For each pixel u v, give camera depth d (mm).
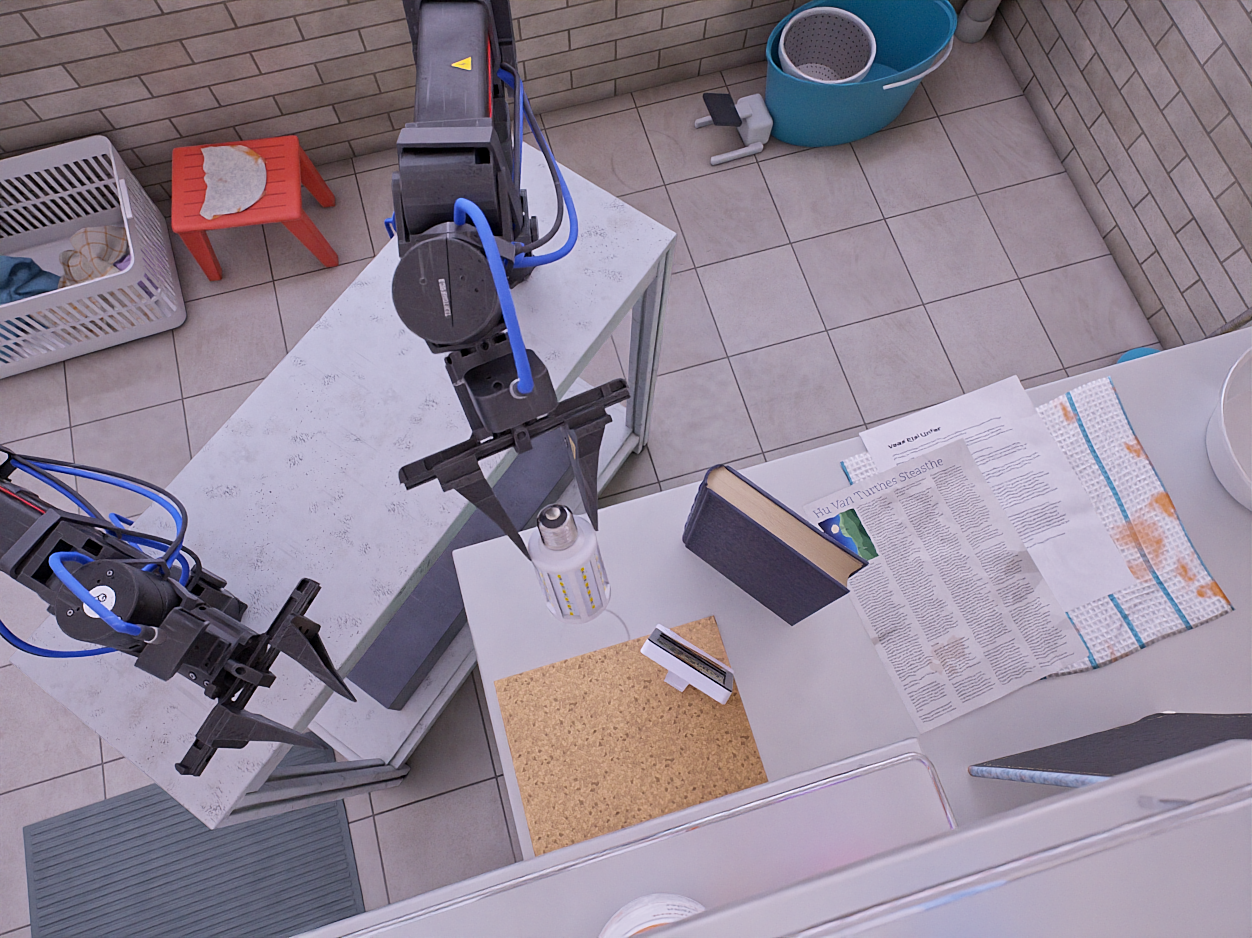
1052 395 1062
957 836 299
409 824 1693
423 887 1658
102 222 2095
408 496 1017
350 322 1090
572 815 902
